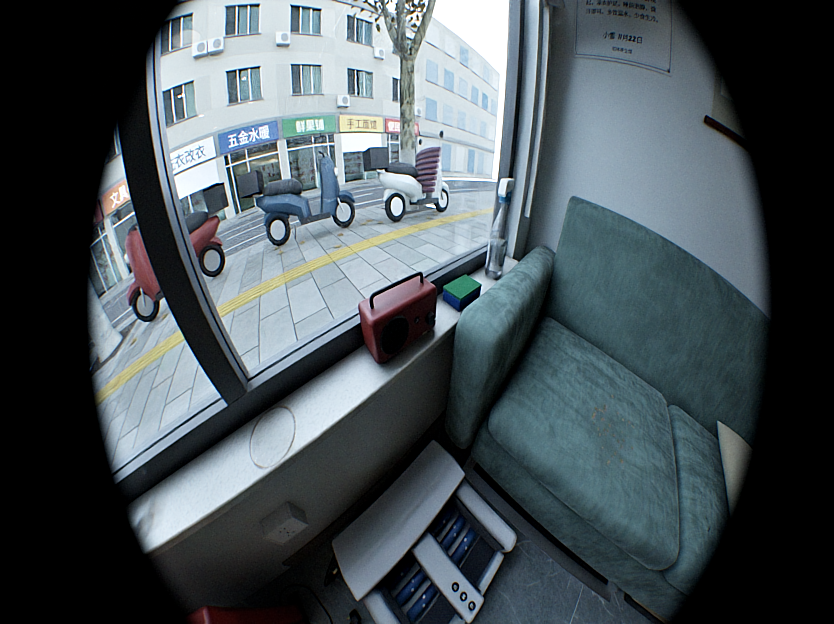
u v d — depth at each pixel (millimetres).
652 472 219
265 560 254
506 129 558
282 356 284
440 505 425
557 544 409
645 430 294
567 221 594
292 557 324
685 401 305
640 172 396
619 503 210
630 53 255
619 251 470
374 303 330
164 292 100
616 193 492
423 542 380
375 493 550
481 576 354
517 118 536
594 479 259
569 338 571
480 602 269
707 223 231
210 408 182
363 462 443
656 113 276
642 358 441
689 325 297
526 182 631
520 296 445
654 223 404
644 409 334
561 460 307
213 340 165
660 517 150
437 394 641
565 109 526
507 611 301
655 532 138
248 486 162
